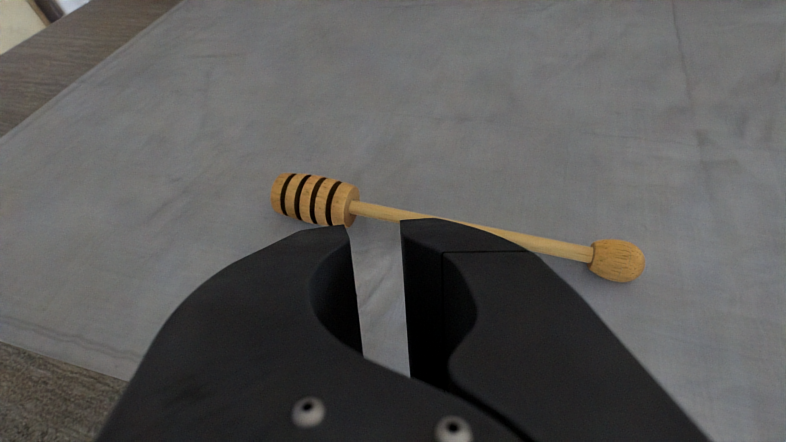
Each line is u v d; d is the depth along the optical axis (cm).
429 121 28.2
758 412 15.1
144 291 22.1
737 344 16.7
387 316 19.4
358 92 31.7
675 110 25.8
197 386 5.1
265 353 5.6
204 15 45.1
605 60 30.2
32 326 21.7
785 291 17.8
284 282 7.5
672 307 17.9
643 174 22.9
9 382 19.9
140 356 19.7
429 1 40.2
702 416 15.2
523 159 24.8
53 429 18.1
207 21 44.0
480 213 22.6
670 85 27.4
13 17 164.2
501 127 26.9
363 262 21.5
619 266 17.7
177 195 26.8
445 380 9.6
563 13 35.3
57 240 25.5
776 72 26.9
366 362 5.3
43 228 26.4
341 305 9.7
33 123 34.9
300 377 5.1
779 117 24.3
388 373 5.1
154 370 5.4
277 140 29.1
